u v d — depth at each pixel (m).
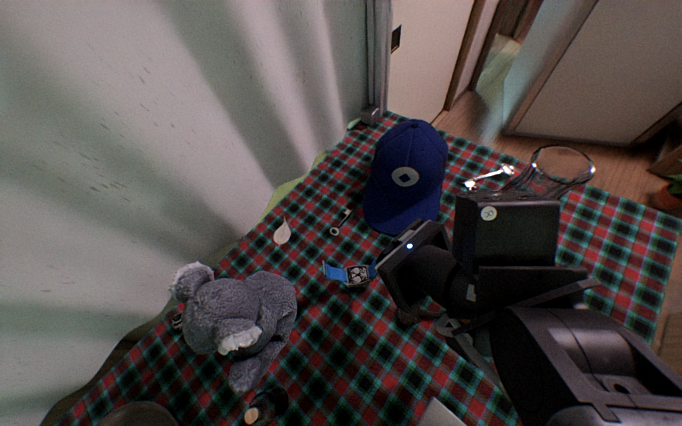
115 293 0.400
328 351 0.410
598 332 0.127
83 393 0.514
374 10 0.483
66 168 0.277
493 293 0.172
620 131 1.310
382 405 0.363
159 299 0.480
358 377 0.385
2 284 0.282
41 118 0.240
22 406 0.387
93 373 0.444
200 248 0.500
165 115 0.319
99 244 0.355
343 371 0.392
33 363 0.362
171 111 0.324
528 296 0.168
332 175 0.605
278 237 0.537
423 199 0.501
